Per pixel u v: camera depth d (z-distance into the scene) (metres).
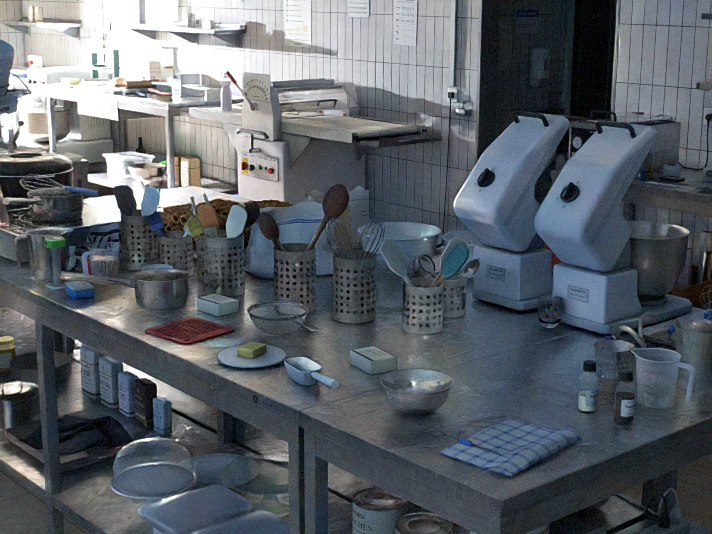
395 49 7.579
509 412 2.601
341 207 3.304
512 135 3.397
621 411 2.535
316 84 7.742
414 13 7.394
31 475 3.858
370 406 2.634
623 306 3.186
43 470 3.897
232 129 7.873
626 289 3.181
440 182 7.447
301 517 2.688
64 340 5.084
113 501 3.670
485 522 2.218
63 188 4.109
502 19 7.425
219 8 8.994
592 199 3.050
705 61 5.883
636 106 6.236
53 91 9.749
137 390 4.282
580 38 10.002
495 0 7.021
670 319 3.319
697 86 5.605
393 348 3.047
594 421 2.551
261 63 8.693
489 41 7.052
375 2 7.656
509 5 7.579
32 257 3.715
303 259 3.319
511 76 7.714
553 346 3.070
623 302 3.183
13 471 3.922
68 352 5.098
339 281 3.250
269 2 8.510
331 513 3.595
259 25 8.642
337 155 7.706
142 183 9.196
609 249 3.113
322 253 3.774
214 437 4.184
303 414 2.599
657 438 2.464
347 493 3.735
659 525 3.430
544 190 8.133
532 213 3.347
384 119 7.759
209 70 9.222
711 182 5.563
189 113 8.232
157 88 9.161
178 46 9.507
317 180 7.637
